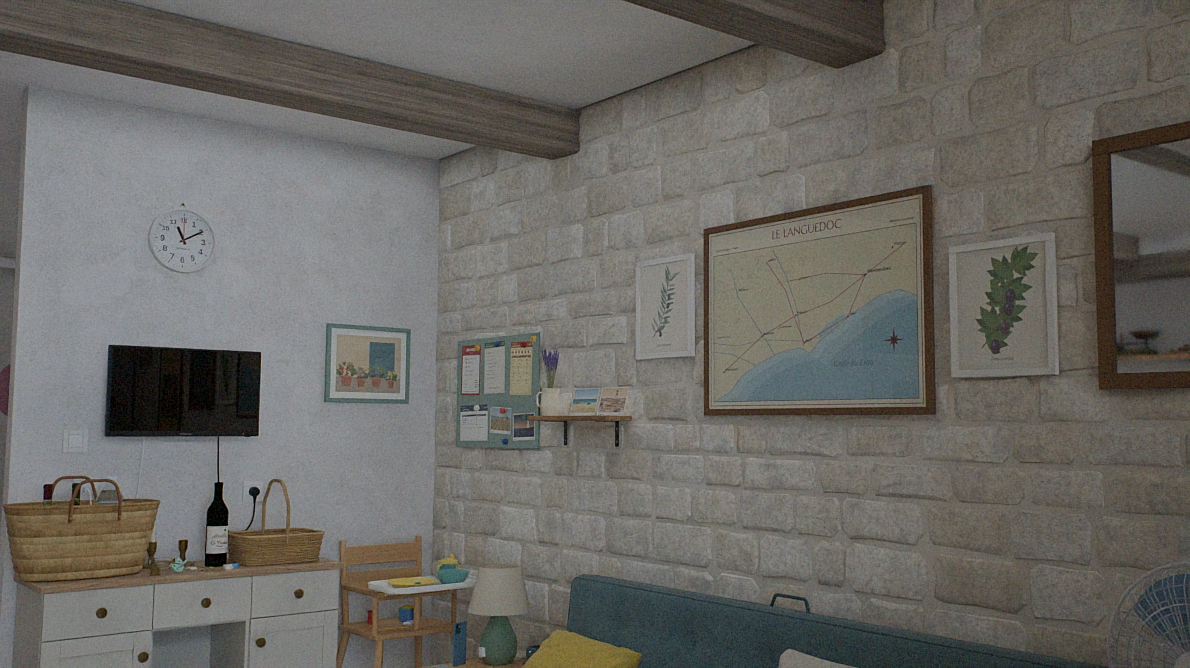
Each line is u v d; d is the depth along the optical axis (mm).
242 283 4360
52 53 3101
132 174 4128
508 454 4373
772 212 3343
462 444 4636
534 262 4317
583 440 4014
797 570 3185
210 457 4242
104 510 3674
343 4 3143
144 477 4088
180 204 4230
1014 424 2692
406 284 4815
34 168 3924
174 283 4197
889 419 2976
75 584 3553
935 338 2874
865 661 2777
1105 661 2477
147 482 4094
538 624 4168
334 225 4620
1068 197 2607
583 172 4102
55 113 3978
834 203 3127
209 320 4271
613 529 3842
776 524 3259
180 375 4058
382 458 4692
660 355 3669
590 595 3644
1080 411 2552
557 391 4047
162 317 4162
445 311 4840
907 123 2975
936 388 2856
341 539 4555
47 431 3897
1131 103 2506
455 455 4697
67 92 4007
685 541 3553
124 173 4110
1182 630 2065
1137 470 2458
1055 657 2486
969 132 2837
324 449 4532
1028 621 2637
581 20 3247
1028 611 2639
